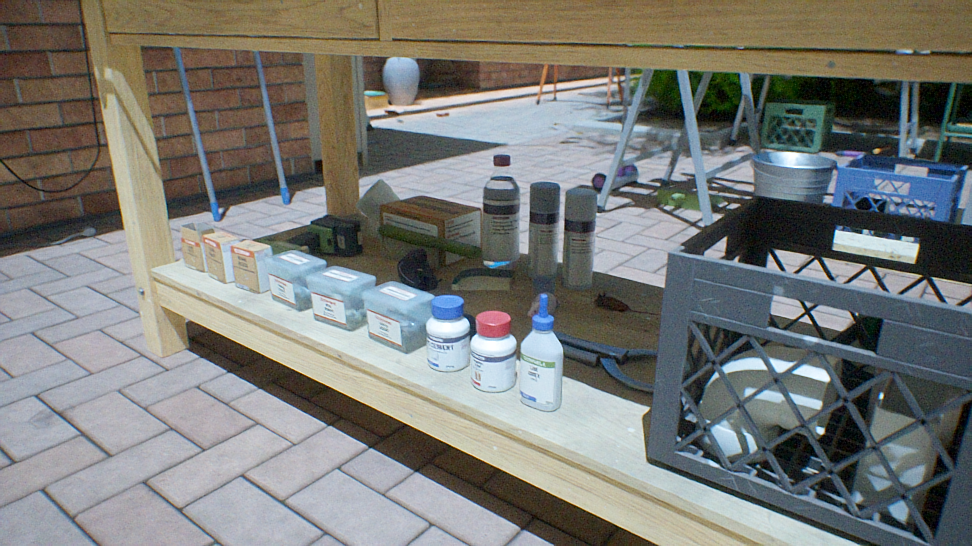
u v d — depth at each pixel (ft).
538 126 16.794
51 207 8.128
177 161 9.219
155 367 5.054
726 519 2.496
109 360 5.153
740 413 2.632
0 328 5.685
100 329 5.698
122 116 4.574
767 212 3.239
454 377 3.456
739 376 2.631
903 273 6.981
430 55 2.782
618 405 3.208
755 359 2.623
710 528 2.569
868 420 2.889
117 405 4.547
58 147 8.051
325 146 6.161
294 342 4.037
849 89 17.373
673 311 2.510
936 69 1.750
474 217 5.143
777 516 2.489
